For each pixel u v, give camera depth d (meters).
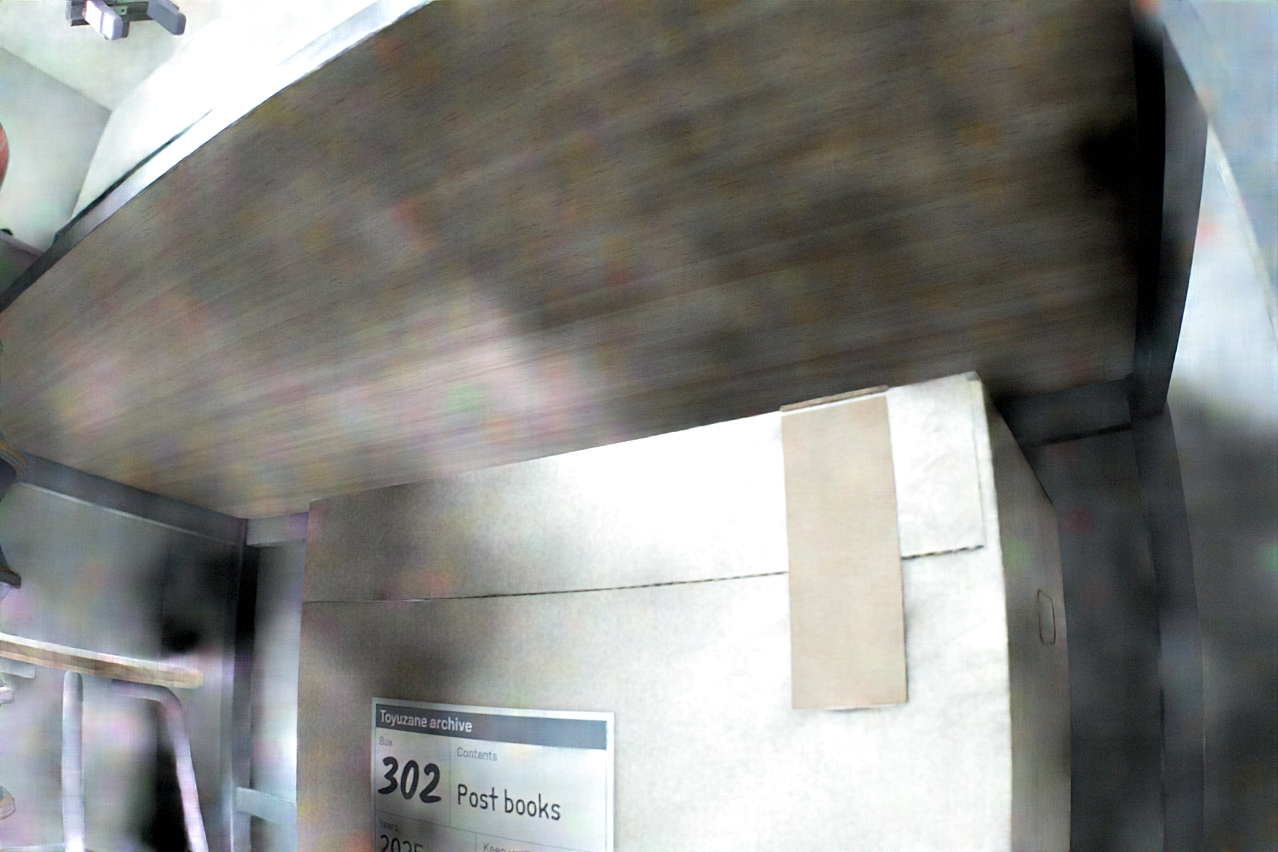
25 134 2.589
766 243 0.503
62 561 1.083
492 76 0.361
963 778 0.270
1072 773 0.673
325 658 0.481
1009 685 0.275
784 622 0.332
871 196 0.451
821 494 0.337
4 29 2.380
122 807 1.048
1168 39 0.251
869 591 0.312
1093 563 0.734
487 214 0.472
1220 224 0.752
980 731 0.273
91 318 0.581
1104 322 0.595
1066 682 0.490
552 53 0.347
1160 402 0.635
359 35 0.333
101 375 0.699
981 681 0.279
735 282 0.551
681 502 0.374
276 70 0.371
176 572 1.530
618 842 0.337
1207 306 0.740
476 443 0.887
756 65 0.354
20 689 0.954
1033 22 0.312
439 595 0.438
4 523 1.001
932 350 0.653
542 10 0.322
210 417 0.814
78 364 0.672
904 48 0.337
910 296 0.565
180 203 0.441
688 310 0.590
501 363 0.680
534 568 0.408
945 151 0.408
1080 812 0.654
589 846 0.342
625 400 0.762
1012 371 0.694
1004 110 0.372
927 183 0.436
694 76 0.363
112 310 0.570
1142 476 0.663
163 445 0.917
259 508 1.234
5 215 2.501
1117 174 0.412
